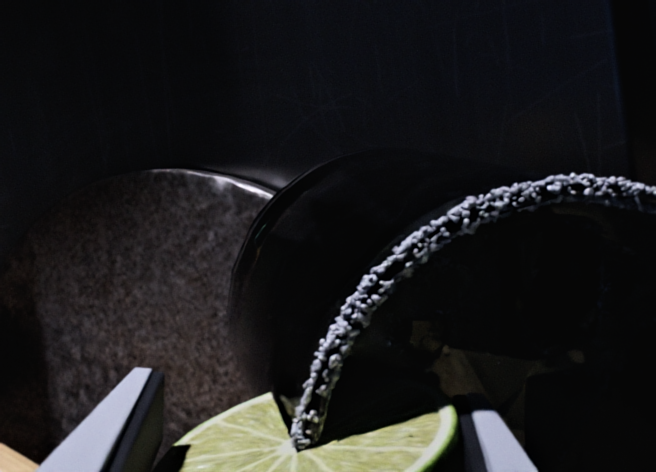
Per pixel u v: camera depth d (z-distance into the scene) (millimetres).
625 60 245
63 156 345
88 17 327
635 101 251
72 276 340
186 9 306
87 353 344
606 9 242
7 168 361
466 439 133
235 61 301
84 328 342
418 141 275
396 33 272
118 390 137
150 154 325
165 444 334
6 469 296
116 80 326
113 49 324
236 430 150
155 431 141
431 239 136
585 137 251
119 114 328
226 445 145
